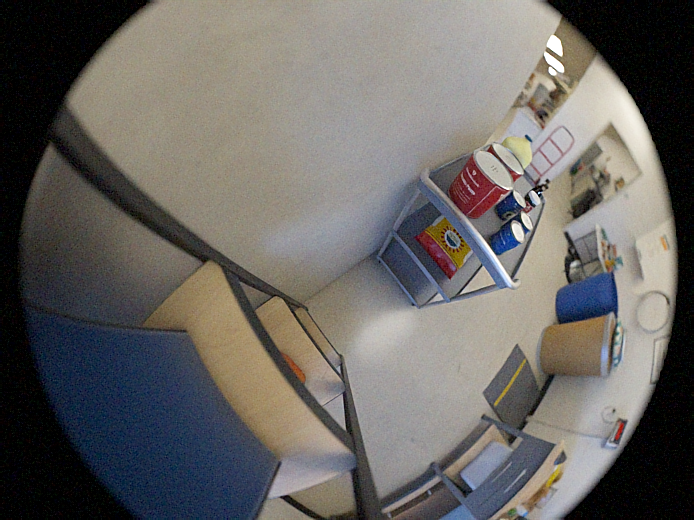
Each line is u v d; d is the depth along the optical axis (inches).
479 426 38.68
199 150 5.92
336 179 15.48
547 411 29.42
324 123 9.47
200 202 8.28
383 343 47.36
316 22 3.23
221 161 7.34
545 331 47.18
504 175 15.28
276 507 20.52
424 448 37.08
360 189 19.60
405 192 29.19
